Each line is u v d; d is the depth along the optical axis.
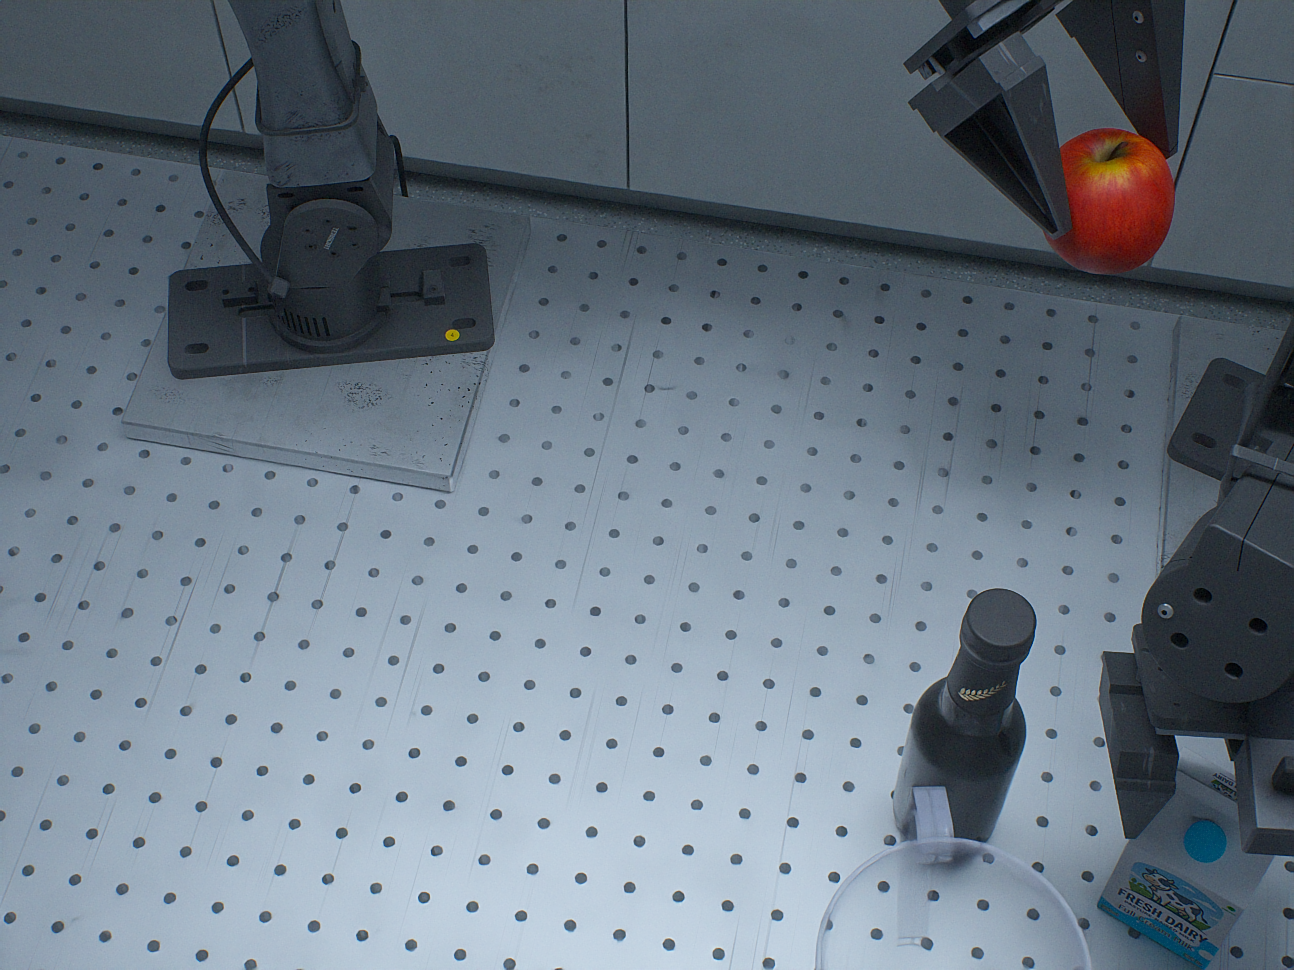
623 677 1.097
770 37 2.047
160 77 2.281
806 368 1.208
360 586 1.128
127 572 1.134
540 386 1.201
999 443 1.178
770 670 1.099
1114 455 1.173
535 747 1.074
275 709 1.087
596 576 1.131
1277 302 2.323
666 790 1.061
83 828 1.051
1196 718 0.847
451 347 1.188
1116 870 0.983
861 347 1.216
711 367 1.208
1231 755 0.854
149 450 1.178
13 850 1.044
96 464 1.173
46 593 1.126
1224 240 2.164
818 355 1.213
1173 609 0.770
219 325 1.193
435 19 2.119
